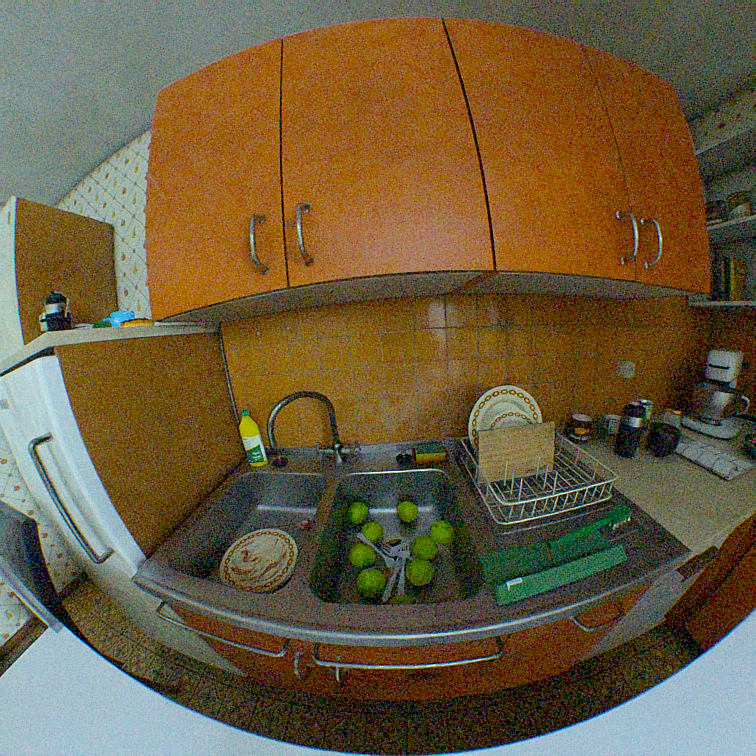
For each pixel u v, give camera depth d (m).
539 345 0.713
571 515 0.410
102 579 0.401
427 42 0.245
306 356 0.770
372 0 0.261
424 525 0.652
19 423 0.256
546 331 0.699
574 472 0.548
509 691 0.446
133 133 0.516
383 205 0.365
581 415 0.702
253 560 0.525
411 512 0.654
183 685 0.444
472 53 0.246
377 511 0.725
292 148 0.338
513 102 0.278
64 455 0.250
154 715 0.097
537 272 0.382
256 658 0.387
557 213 0.340
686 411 0.674
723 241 0.422
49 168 0.403
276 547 0.561
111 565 0.344
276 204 0.371
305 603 0.308
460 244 0.375
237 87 0.289
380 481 0.711
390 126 0.319
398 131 0.321
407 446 0.815
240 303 0.471
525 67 0.242
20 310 0.348
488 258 0.378
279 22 0.298
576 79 0.231
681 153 0.231
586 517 0.390
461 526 0.488
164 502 0.461
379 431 0.822
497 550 0.374
